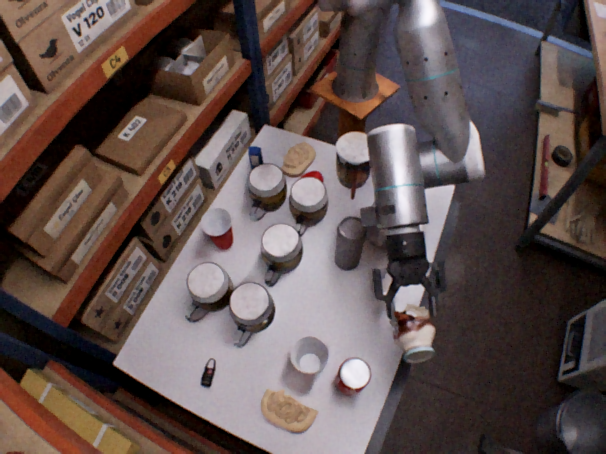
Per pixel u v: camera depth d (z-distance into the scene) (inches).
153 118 43.16
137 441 27.18
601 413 48.22
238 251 41.06
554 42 107.21
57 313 32.87
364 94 49.74
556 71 90.18
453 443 54.72
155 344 36.26
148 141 41.32
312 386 33.81
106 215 36.91
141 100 44.98
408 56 26.54
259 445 31.31
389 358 34.72
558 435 45.52
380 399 32.88
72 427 26.05
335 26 78.07
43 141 25.35
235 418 32.58
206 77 44.46
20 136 23.98
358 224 34.47
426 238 40.81
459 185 79.48
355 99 49.77
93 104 47.30
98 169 37.06
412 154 28.06
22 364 50.03
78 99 27.03
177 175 47.54
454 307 66.35
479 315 65.26
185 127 43.79
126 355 35.72
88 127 45.08
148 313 37.91
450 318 65.39
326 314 37.20
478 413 56.77
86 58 28.06
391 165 27.94
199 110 45.11
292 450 31.00
